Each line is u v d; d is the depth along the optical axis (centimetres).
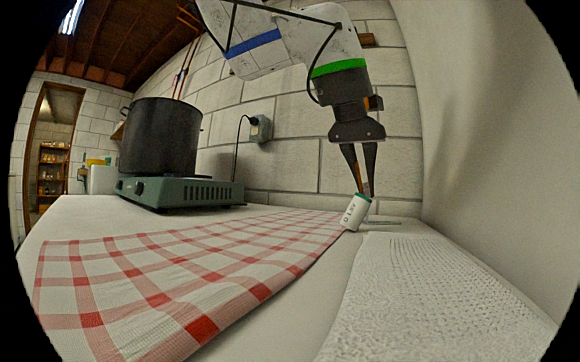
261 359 5.1
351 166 36.6
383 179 57.1
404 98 53.6
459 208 24.5
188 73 104.6
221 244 18.5
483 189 16.7
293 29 20.9
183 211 37.8
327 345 5.1
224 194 46.1
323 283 12.4
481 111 15.3
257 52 23.4
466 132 21.1
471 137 19.5
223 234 22.6
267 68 26.9
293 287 11.6
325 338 6.6
